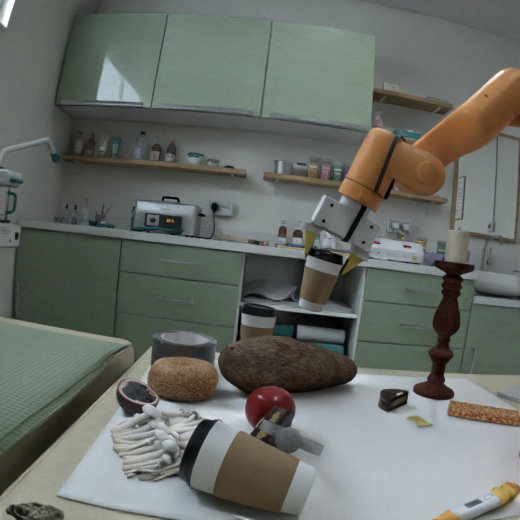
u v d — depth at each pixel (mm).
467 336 2069
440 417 580
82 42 2250
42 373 520
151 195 2595
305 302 766
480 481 382
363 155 703
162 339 693
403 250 2279
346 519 322
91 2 2432
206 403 571
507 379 809
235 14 2541
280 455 333
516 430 521
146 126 2580
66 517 277
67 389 502
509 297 2226
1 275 1984
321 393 664
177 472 370
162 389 557
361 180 700
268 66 2237
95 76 2257
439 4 2336
